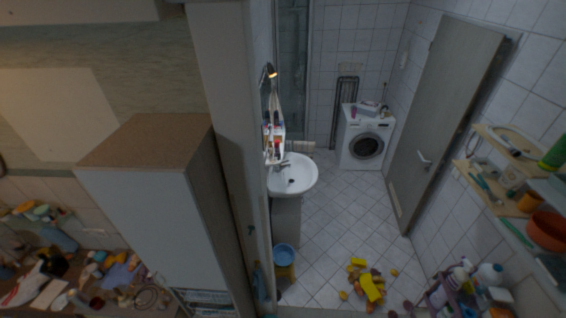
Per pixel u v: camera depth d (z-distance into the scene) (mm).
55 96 917
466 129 1690
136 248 918
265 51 1765
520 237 1037
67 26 753
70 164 1151
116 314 1302
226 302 1259
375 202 2929
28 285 1445
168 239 858
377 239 2523
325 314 1984
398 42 2855
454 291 1470
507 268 1357
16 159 1159
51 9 589
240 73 687
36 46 801
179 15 708
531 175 1003
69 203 1354
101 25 743
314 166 2265
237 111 766
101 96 901
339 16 2735
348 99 3334
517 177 1239
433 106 2026
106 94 895
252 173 934
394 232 2583
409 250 2410
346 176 3324
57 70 849
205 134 784
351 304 2037
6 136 1069
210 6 588
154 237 857
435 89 2010
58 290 1451
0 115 997
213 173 866
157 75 831
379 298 2025
